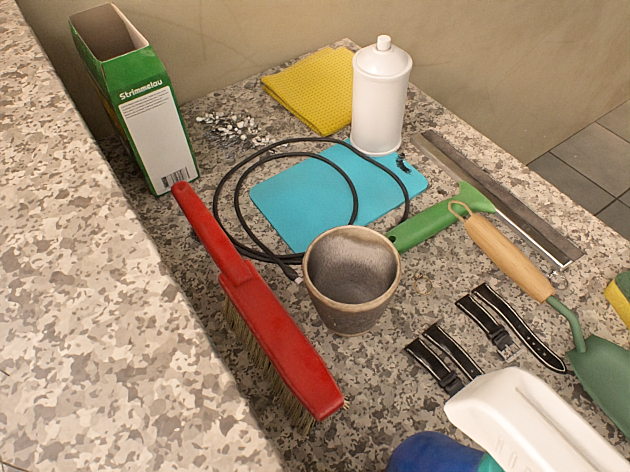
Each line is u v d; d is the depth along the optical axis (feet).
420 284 1.611
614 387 1.365
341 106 2.159
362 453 1.281
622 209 5.229
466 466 0.749
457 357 1.420
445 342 1.450
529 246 1.699
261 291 1.376
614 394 1.353
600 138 5.967
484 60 3.629
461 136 2.074
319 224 1.766
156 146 1.708
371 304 1.241
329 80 2.289
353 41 2.686
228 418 0.641
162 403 0.655
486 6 3.200
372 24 2.686
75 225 0.859
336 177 1.915
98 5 1.773
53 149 0.991
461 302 1.548
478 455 0.770
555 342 1.467
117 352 0.704
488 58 3.645
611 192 5.391
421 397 1.372
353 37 2.665
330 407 1.175
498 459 0.551
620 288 1.479
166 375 0.680
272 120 2.169
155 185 1.827
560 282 1.602
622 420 1.286
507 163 1.964
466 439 1.297
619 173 5.576
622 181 5.495
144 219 1.817
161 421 0.640
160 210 1.843
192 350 0.704
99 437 0.627
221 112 2.154
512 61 3.893
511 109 4.469
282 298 1.588
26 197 0.906
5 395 0.665
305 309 1.561
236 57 2.295
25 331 0.727
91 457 0.612
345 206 1.818
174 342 0.712
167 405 0.653
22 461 0.609
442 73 3.411
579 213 1.789
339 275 1.541
